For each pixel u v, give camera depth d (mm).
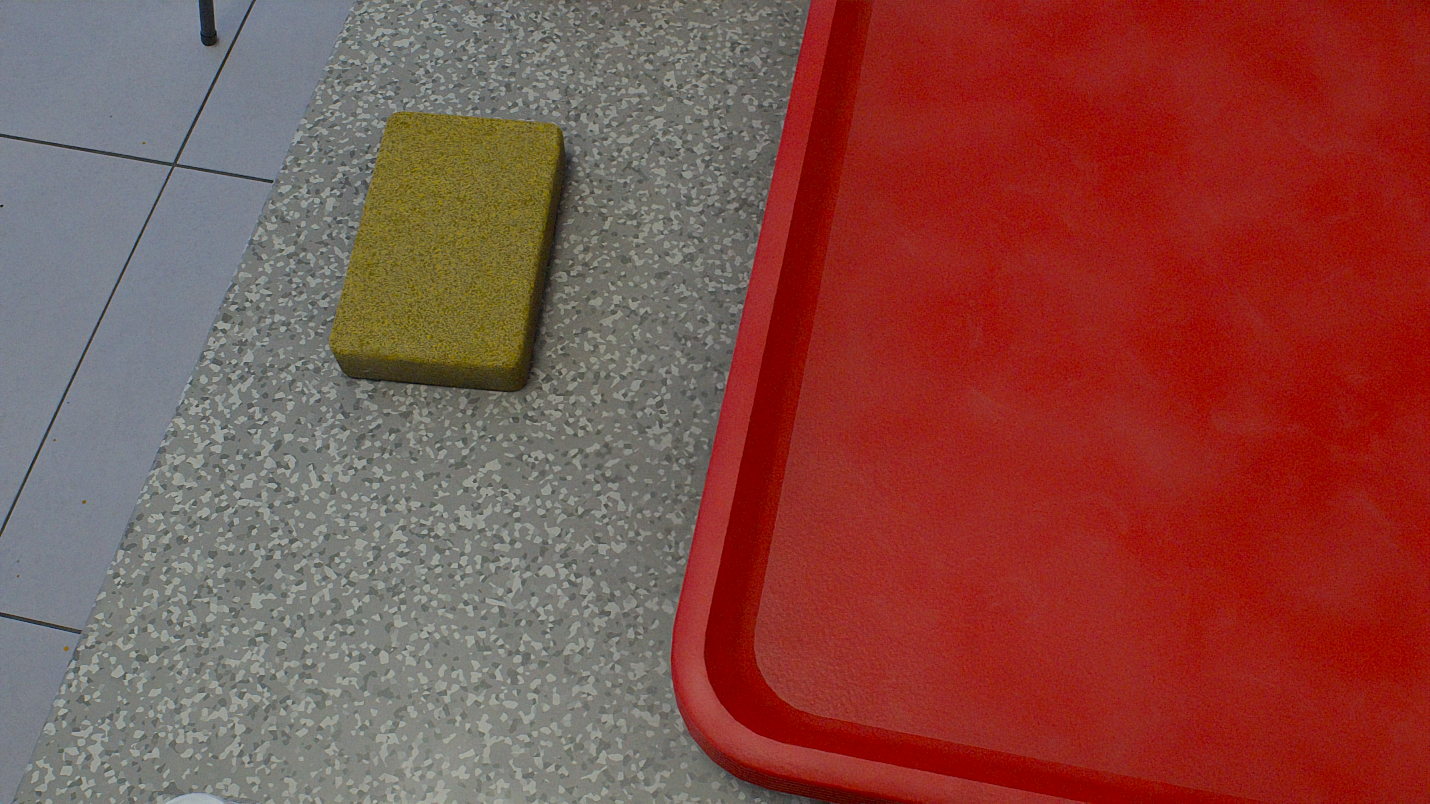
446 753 410
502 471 455
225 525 444
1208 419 444
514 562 440
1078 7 529
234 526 443
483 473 454
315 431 460
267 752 409
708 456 459
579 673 423
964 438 439
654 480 455
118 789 403
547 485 453
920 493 430
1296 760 392
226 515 445
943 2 528
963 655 405
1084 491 431
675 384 472
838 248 473
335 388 468
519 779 407
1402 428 444
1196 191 488
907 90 507
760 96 533
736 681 393
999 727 395
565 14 551
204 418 462
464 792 405
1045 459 436
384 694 418
